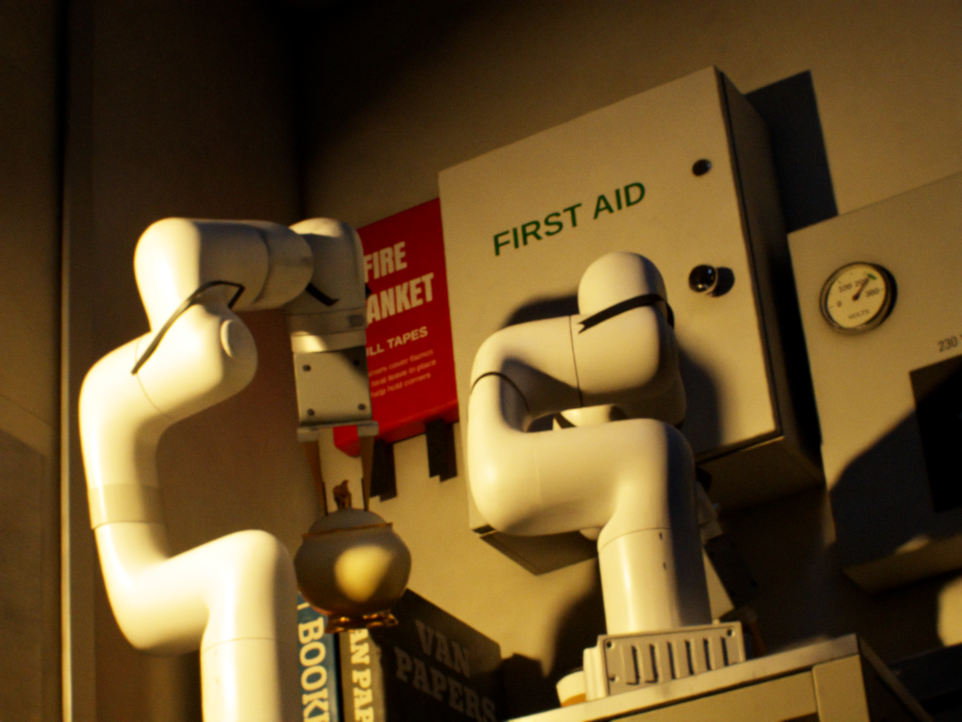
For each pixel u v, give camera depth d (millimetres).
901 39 2662
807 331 2469
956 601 2354
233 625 1900
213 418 2655
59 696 2234
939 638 2348
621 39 2870
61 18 2631
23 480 2290
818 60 2709
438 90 2987
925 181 2571
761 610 2463
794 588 2454
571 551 2573
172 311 1995
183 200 2748
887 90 2644
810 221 2627
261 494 2697
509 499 1819
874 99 2648
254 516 2668
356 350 2216
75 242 2486
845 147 2642
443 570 2688
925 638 2355
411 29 3054
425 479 2752
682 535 1783
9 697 2159
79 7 2643
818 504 2480
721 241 2489
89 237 2514
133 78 2730
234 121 2924
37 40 2571
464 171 2707
